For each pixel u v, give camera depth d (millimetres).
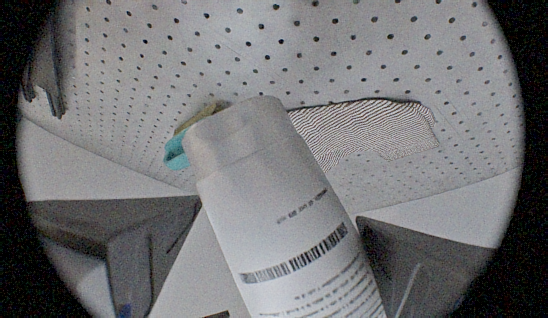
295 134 79
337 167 413
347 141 316
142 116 376
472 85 224
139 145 468
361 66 235
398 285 54
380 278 64
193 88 302
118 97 342
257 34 224
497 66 197
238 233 66
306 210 67
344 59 231
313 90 272
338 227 70
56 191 465
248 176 65
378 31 200
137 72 291
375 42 210
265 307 67
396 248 59
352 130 296
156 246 53
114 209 51
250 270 67
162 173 578
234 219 66
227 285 611
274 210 65
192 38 238
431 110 266
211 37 234
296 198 66
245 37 229
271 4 197
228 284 614
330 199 74
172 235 65
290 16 204
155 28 233
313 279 64
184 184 617
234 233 67
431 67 219
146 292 50
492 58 192
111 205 54
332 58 233
